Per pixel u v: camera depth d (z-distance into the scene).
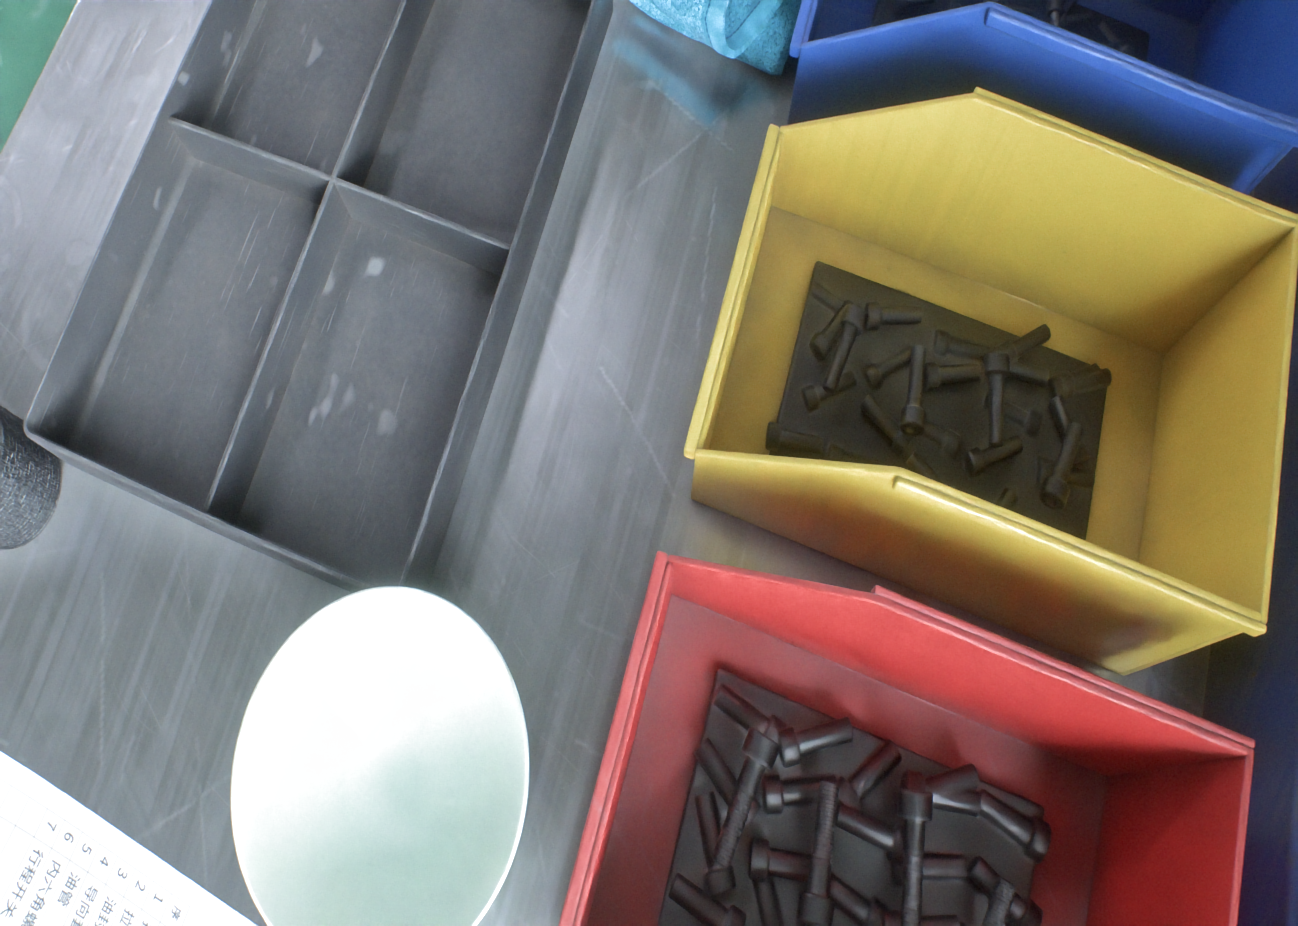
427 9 0.545
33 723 0.453
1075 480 0.469
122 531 0.477
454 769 0.437
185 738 0.452
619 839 0.437
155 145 0.494
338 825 0.426
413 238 0.510
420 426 0.487
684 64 0.546
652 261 0.515
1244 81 0.469
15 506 0.450
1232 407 0.406
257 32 0.548
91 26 0.555
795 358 0.488
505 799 0.407
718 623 0.462
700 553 0.475
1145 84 0.409
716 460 0.420
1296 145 0.404
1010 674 0.359
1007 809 0.430
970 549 0.396
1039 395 0.483
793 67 0.546
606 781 0.390
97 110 0.540
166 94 0.495
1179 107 0.416
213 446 0.484
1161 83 0.405
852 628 0.390
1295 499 0.417
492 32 0.547
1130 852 0.403
